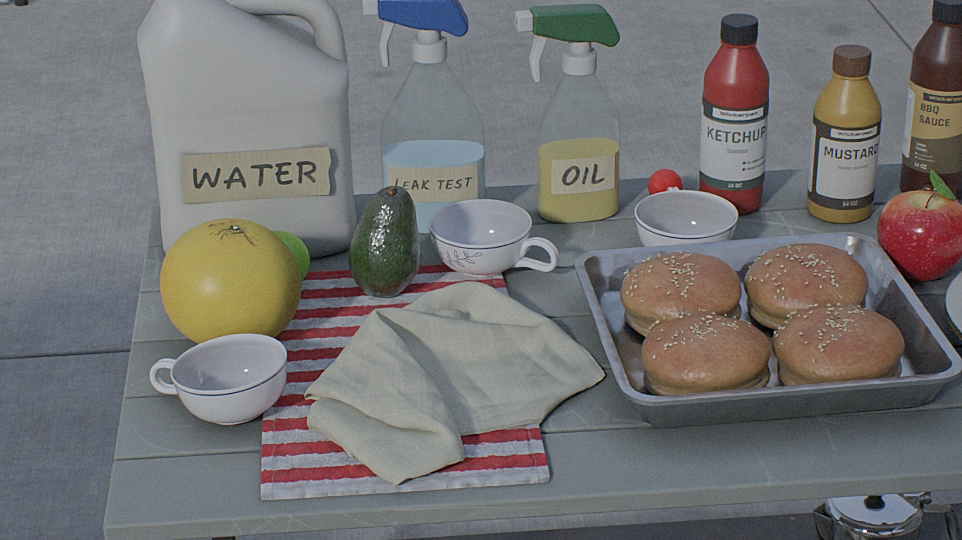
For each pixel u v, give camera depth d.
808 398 1.398
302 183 1.643
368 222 1.574
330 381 1.442
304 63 1.601
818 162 1.698
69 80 3.771
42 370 2.728
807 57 3.741
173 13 1.575
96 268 3.017
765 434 1.401
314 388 1.443
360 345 1.475
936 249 1.563
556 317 1.580
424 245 1.704
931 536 1.943
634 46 3.830
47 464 2.503
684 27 3.920
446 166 1.692
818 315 1.451
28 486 2.457
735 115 1.685
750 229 1.710
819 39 3.829
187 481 1.372
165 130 1.614
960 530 1.950
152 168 3.365
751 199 1.730
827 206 1.708
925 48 1.688
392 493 1.348
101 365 2.735
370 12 1.646
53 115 3.607
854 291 1.509
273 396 1.420
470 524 2.345
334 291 1.622
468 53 3.828
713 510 2.353
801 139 3.378
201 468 1.387
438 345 1.506
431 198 1.708
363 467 1.373
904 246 1.572
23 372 2.725
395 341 1.464
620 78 3.675
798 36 3.848
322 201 1.658
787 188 1.786
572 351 1.518
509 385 1.467
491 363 1.499
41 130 3.542
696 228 1.691
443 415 1.390
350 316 1.580
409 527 2.344
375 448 1.364
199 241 1.498
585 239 1.704
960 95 1.689
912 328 1.484
